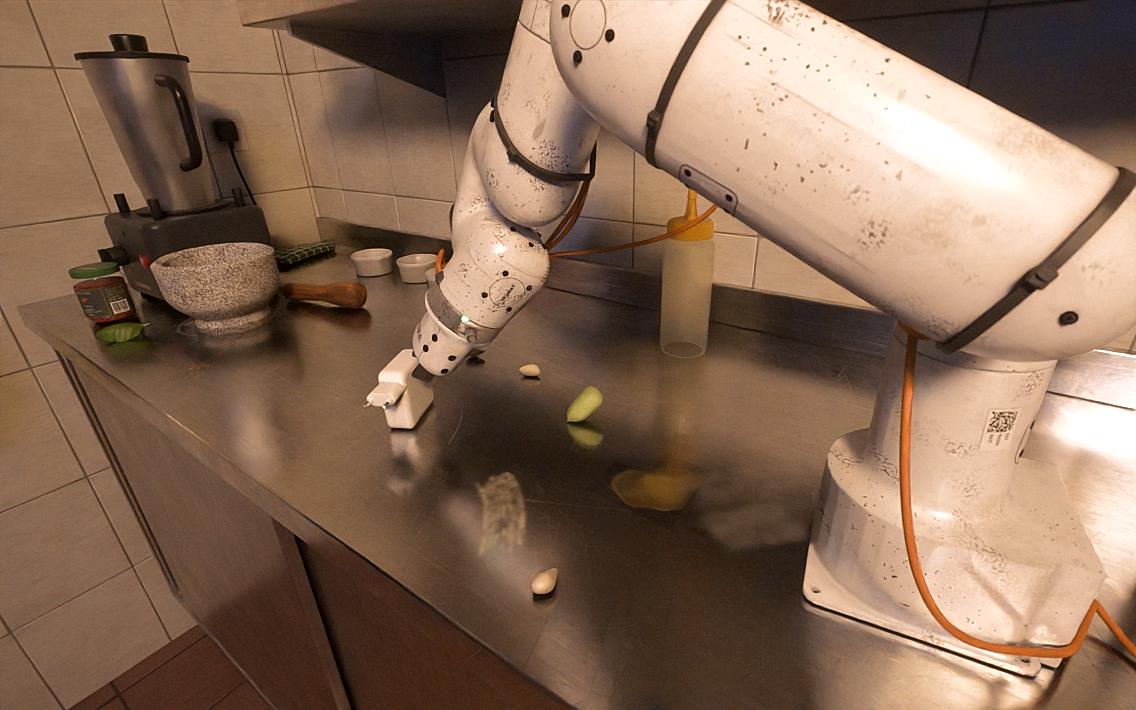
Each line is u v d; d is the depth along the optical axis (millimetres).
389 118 1099
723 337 761
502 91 379
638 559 395
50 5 920
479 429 558
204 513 774
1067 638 302
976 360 279
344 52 816
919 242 191
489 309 468
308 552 626
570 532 421
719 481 473
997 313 187
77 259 1021
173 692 1207
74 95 968
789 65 194
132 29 1012
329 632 696
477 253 446
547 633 341
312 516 444
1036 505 328
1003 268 182
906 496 264
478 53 912
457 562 396
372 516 443
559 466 498
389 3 622
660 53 214
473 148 440
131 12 1005
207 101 1133
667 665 320
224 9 1121
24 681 1101
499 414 585
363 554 405
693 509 442
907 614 330
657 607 357
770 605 356
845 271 214
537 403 604
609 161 841
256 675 1016
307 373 686
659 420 566
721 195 230
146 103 843
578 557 398
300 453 526
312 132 1272
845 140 191
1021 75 537
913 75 185
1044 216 174
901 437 268
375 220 1252
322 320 859
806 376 649
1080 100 519
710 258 801
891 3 575
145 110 846
